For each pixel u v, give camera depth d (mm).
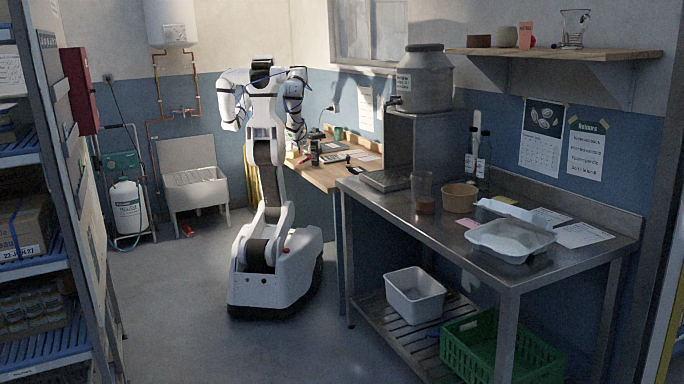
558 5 1662
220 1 3895
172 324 2688
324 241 3654
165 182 4097
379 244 2687
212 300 2923
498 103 2030
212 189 3844
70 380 1970
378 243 2682
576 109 1674
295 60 4256
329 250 3533
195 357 2399
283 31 4195
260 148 2680
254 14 4044
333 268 3261
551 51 1414
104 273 1969
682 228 1436
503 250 1501
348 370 2264
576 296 1819
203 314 2777
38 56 1327
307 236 2881
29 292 1728
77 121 1884
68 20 3459
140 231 3637
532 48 1632
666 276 1474
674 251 1453
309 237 2867
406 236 2758
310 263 2814
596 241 1530
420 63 2029
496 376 1450
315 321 2667
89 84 1975
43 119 1378
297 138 2617
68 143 1489
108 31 3597
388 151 2337
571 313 1856
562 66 1695
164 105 3932
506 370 1420
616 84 1434
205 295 2984
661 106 1393
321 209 3563
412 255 2819
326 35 3543
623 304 1630
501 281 1324
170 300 2940
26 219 1482
